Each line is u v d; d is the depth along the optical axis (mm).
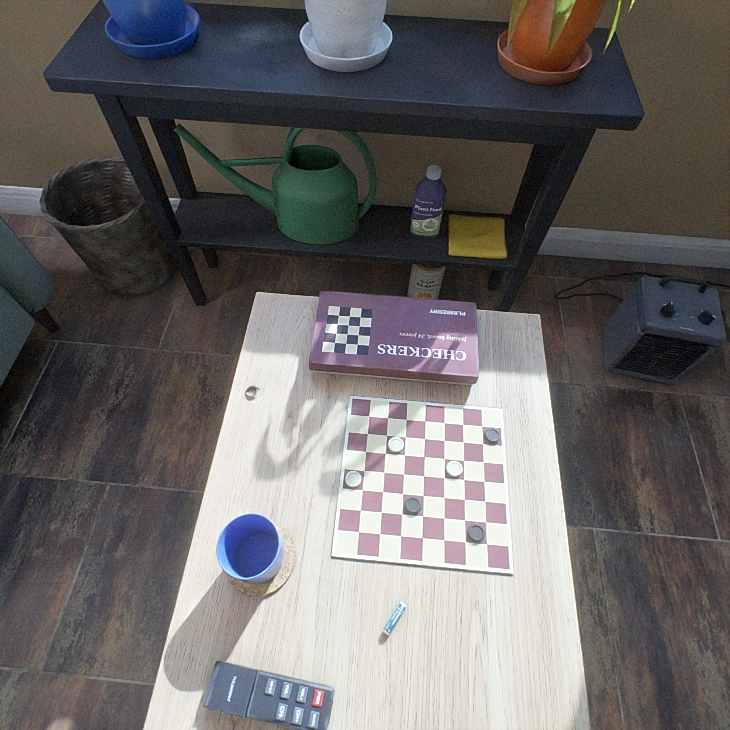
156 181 1107
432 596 669
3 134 1426
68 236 1290
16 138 1433
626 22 1044
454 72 874
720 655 1036
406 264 1593
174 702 603
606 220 1500
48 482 1203
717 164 1308
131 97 927
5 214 1681
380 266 1587
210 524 713
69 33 1165
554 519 725
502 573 684
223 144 1389
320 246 1247
